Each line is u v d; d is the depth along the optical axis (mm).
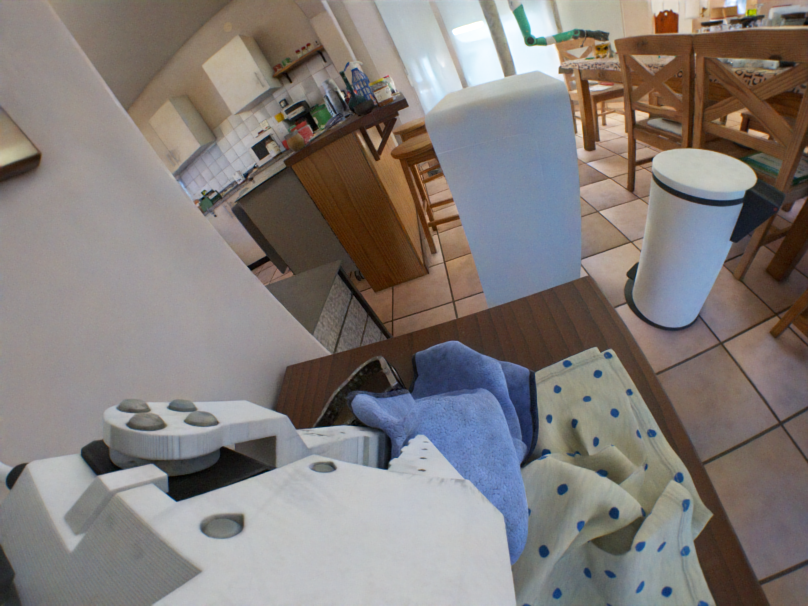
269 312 314
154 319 170
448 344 202
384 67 2112
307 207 1472
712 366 607
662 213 588
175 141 2039
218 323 235
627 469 99
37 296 88
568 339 182
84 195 123
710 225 468
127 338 143
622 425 121
